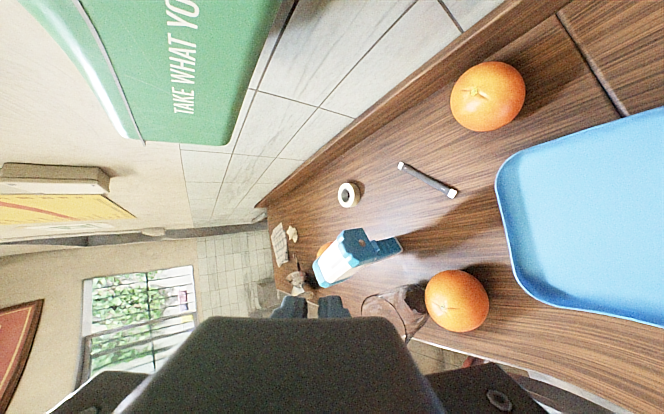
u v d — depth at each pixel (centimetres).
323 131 38.2
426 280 30.3
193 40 7.1
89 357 138.9
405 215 33.7
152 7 5.6
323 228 54.9
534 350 18.4
